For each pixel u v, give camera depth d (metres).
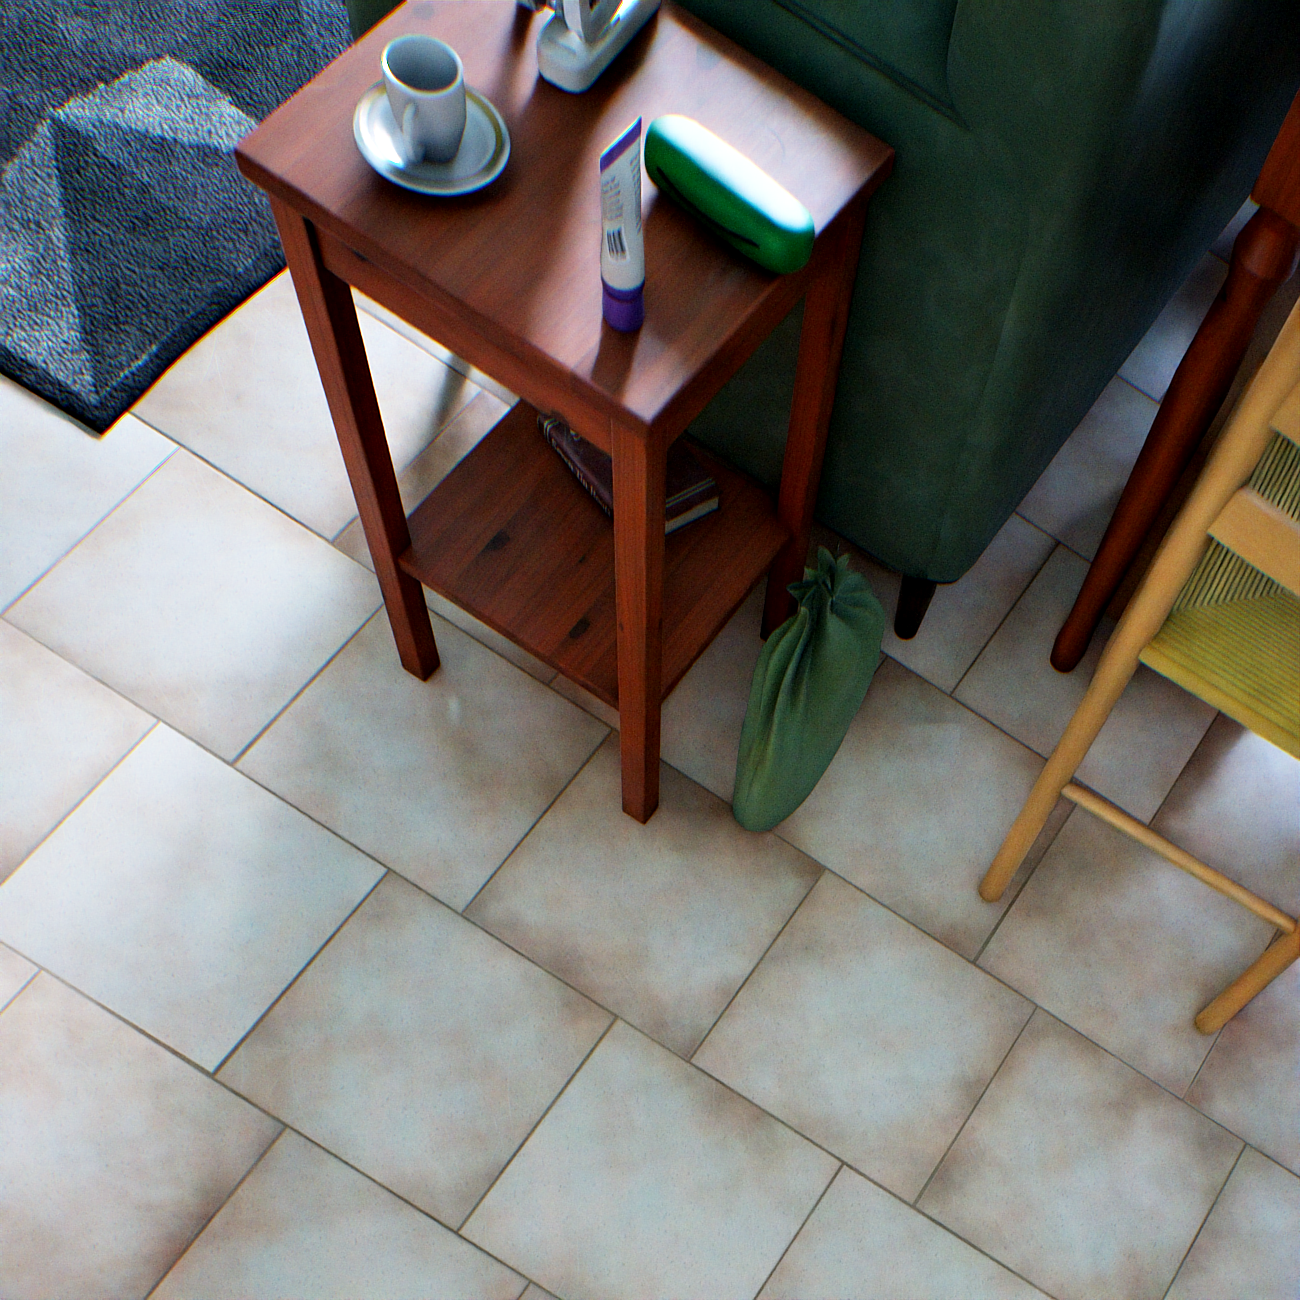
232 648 1.378
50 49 1.511
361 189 0.875
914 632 1.523
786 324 1.188
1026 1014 1.446
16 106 1.484
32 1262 1.196
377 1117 1.286
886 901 1.449
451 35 0.921
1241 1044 1.488
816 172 0.952
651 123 0.935
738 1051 1.374
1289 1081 1.488
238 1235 1.235
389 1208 1.267
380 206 0.874
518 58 0.927
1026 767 1.525
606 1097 1.334
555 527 1.271
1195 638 1.051
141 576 1.379
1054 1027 1.449
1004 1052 1.430
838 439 1.274
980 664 1.549
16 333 1.415
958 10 0.925
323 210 0.868
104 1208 1.219
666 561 1.285
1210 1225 1.426
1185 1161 1.439
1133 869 1.519
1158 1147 1.437
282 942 1.312
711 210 0.893
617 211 0.805
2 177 1.454
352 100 0.891
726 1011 1.382
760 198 0.885
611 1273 1.292
